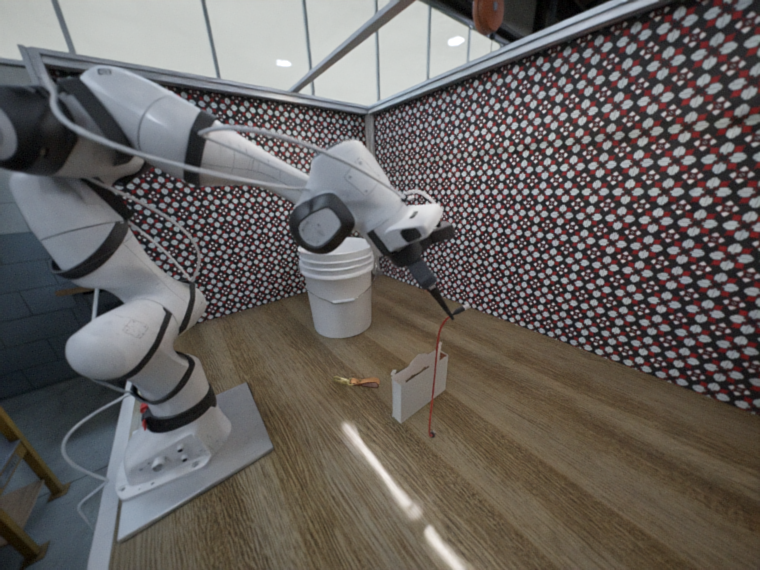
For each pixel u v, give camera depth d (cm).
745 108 53.9
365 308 104.7
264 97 109.8
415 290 147.9
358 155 34.5
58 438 156.0
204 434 56.0
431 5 331.1
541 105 82.5
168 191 100.9
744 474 50.6
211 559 42.2
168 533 45.6
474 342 97.7
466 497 49.5
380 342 100.1
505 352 91.3
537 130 85.1
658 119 64.0
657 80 62.4
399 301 134.7
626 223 73.7
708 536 42.1
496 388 75.5
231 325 117.1
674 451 55.8
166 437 52.3
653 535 42.7
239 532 45.5
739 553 39.9
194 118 34.6
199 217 109.5
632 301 77.0
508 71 87.3
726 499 46.8
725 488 48.5
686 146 61.6
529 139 87.6
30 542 101.7
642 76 64.2
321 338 104.3
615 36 66.0
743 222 57.8
